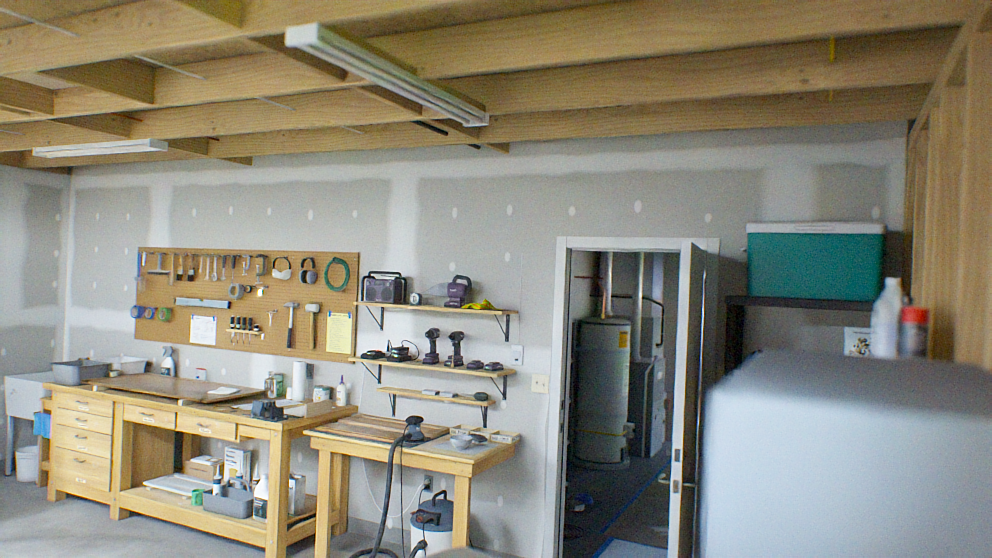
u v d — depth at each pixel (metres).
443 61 2.677
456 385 4.496
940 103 2.348
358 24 2.688
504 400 4.342
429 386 4.586
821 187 3.568
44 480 5.543
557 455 4.167
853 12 2.054
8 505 5.093
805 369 1.336
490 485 4.374
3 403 5.860
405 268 4.685
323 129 4.487
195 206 5.588
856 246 3.155
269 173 5.242
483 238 4.428
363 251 4.843
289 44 2.225
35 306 6.065
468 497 3.839
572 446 7.250
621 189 4.035
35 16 2.751
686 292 3.058
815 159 3.583
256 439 5.251
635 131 3.579
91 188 6.173
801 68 2.675
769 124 3.293
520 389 4.295
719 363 3.775
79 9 2.655
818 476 0.927
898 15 2.003
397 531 4.683
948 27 2.467
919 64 2.502
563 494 4.246
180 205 5.665
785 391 1.030
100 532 4.657
